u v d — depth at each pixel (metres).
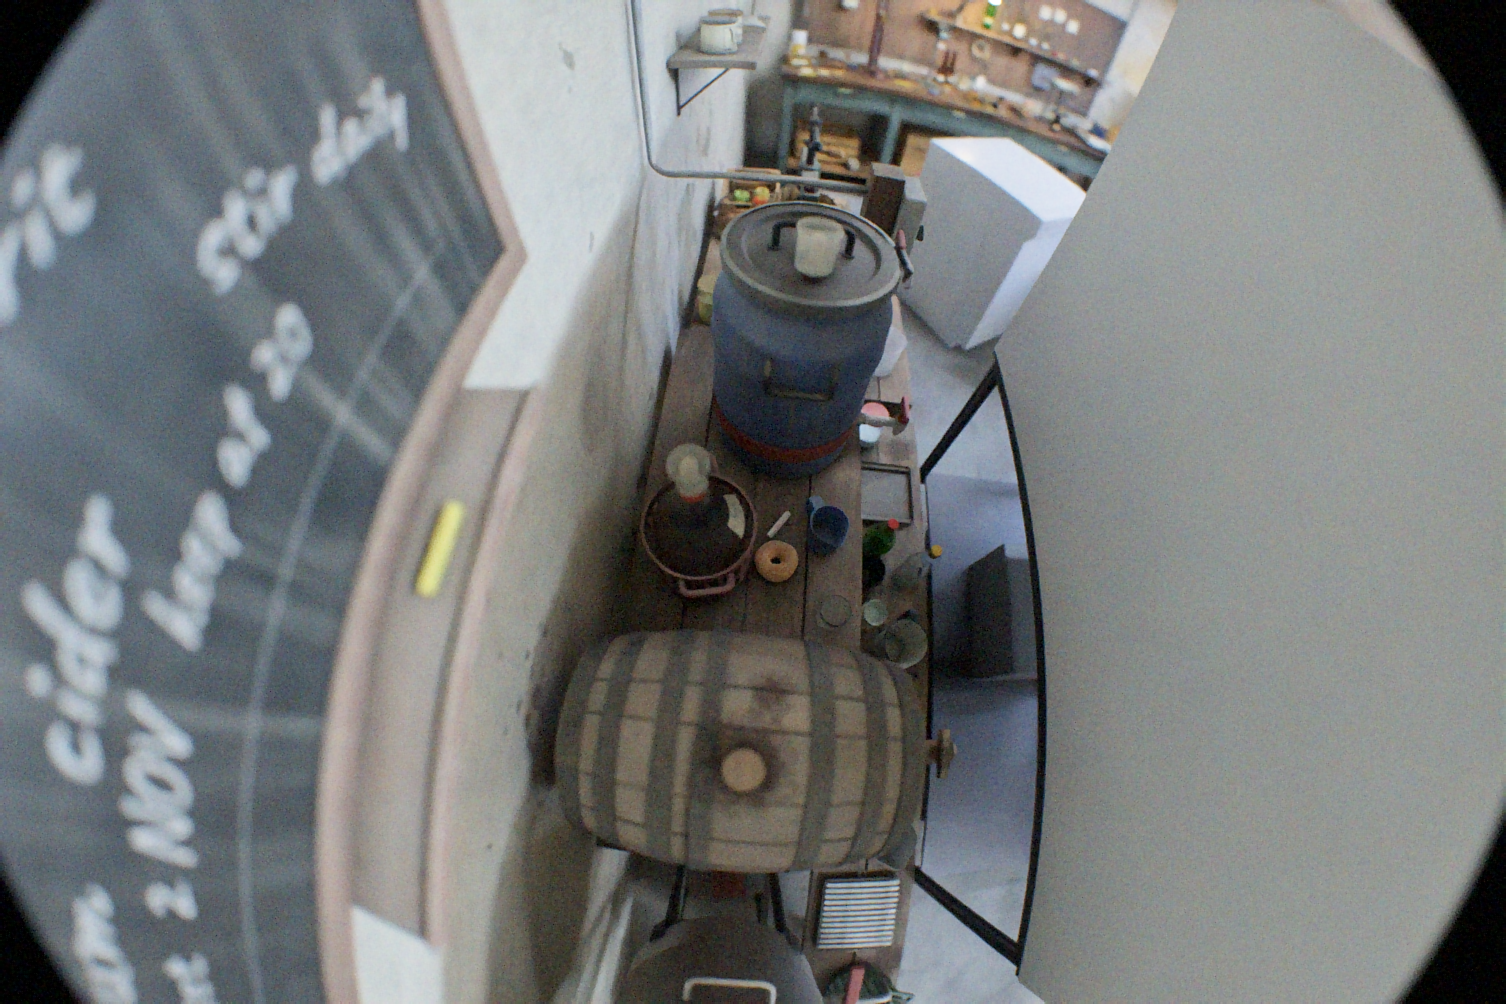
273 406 0.157
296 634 0.179
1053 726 0.653
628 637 0.593
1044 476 0.794
